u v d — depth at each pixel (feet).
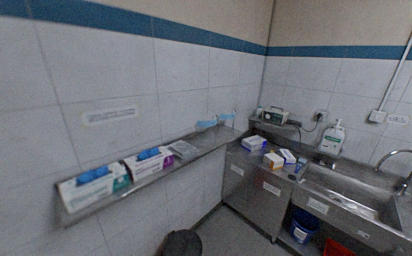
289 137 6.028
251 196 5.495
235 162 5.613
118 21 2.257
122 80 2.537
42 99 1.923
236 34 4.297
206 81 3.960
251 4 4.386
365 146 4.527
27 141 1.932
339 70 4.506
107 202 2.137
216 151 5.301
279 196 4.712
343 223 3.668
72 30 1.934
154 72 2.894
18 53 1.672
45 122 2.006
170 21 2.822
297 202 4.463
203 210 5.875
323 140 4.836
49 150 2.118
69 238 2.644
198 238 4.308
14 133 1.828
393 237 3.072
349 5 4.023
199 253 3.965
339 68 4.495
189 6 3.025
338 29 4.301
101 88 2.356
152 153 2.837
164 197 4.096
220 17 3.690
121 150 2.874
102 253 3.214
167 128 3.501
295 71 5.310
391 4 3.532
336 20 4.280
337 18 4.254
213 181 5.770
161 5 2.642
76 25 1.947
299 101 5.464
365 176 4.658
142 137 3.112
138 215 3.628
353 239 5.170
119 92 2.558
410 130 3.826
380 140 4.268
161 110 3.249
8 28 1.571
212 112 4.513
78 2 1.895
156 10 2.608
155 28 2.668
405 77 3.669
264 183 4.972
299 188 4.203
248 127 6.603
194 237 4.305
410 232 3.046
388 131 4.112
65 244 2.623
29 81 1.796
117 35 2.301
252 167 5.144
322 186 5.208
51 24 1.788
